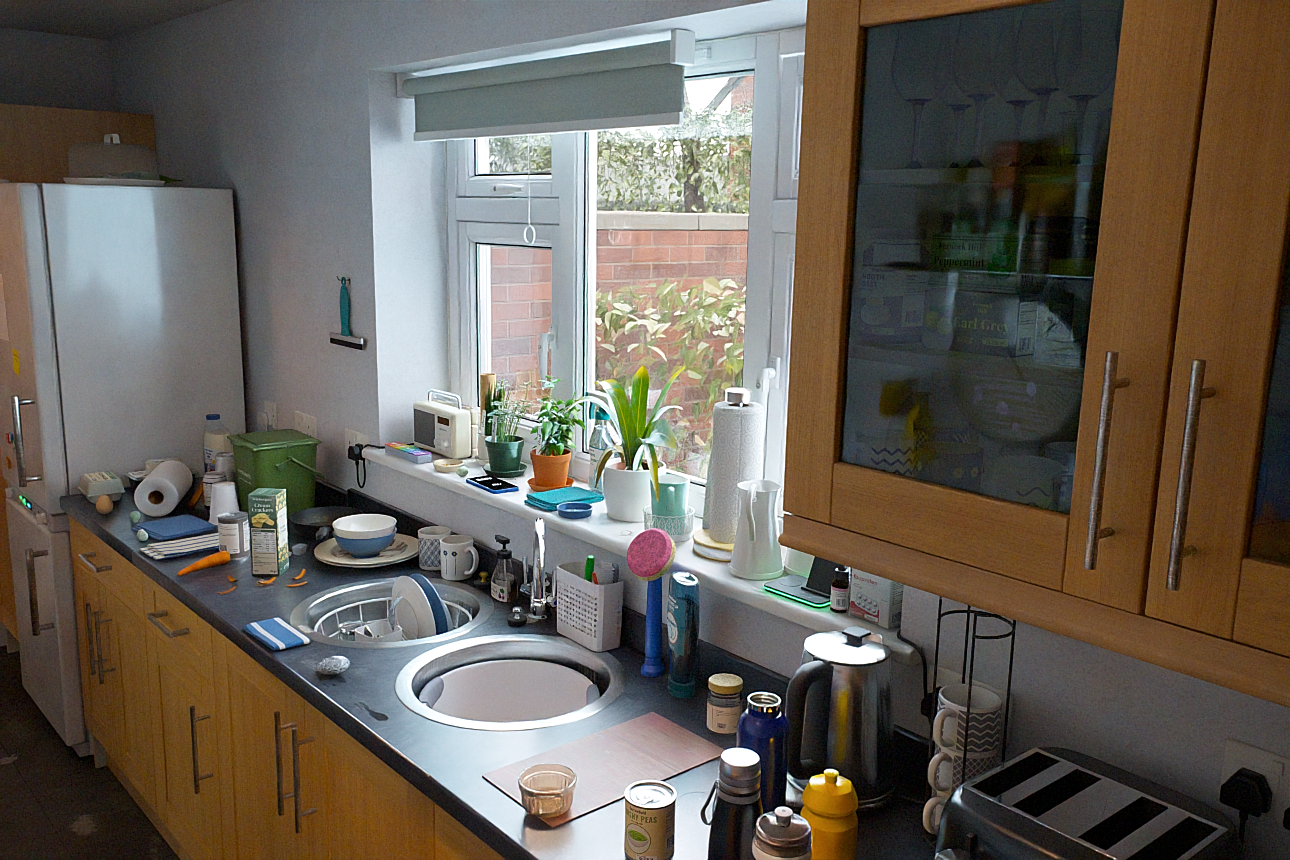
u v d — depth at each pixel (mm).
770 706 1531
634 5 2122
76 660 3567
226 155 3729
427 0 2675
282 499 2734
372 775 1994
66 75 4421
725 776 1353
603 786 1761
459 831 1770
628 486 2415
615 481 2425
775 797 1547
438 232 3146
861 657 1678
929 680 1766
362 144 3005
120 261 3460
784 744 1540
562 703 2298
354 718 1987
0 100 4292
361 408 3193
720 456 2182
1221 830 1300
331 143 3142
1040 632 1617
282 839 2382
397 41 2803
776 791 1545
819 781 1446
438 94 2907
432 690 2192
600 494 2625
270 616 2468
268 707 2361
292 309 3475
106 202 3408
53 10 3836
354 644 2314
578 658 2314
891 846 1618
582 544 2450
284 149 3381
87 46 4453
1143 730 1517
